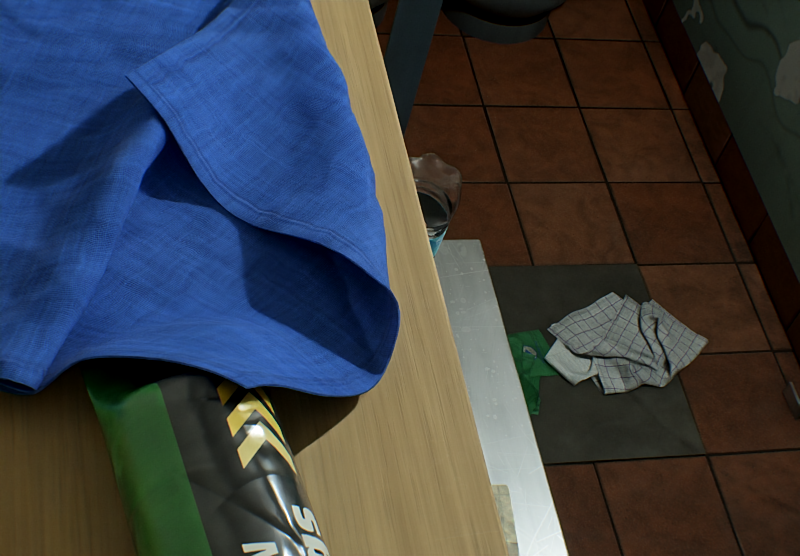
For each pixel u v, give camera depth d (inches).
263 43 21.56
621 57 115.87
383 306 19.00
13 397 17.11
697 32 111.57
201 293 18.63
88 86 20.60
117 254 18.74
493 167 104.45
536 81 111.74
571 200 103.94
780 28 99.57
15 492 16.32
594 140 108.77
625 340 95.61
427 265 19.88
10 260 18.17
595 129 109.60
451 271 50.54
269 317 18.50
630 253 101.80
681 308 99.41
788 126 98.81
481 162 104.52
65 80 20.58
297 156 20.41
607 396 92.91
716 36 108.59
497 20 112.54
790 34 98.31
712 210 106.65
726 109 107.30
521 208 102.33
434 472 17.70
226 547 14.18
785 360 98.36
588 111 110.77
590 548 85.19
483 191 102.62
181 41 21.62
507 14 110.19
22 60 20.66
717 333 98.62
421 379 18.59
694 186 107.74
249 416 15.29
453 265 50.74
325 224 19.04
